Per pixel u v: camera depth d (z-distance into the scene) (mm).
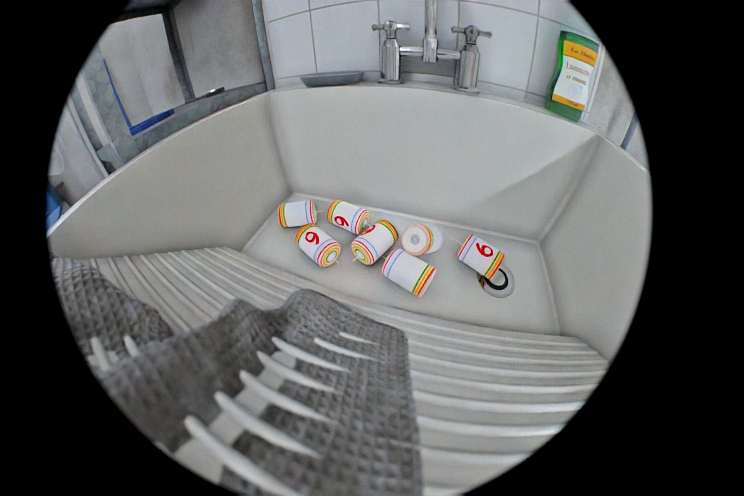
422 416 87
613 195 155
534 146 256
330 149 423
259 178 425
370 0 275
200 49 443
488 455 51
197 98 457
